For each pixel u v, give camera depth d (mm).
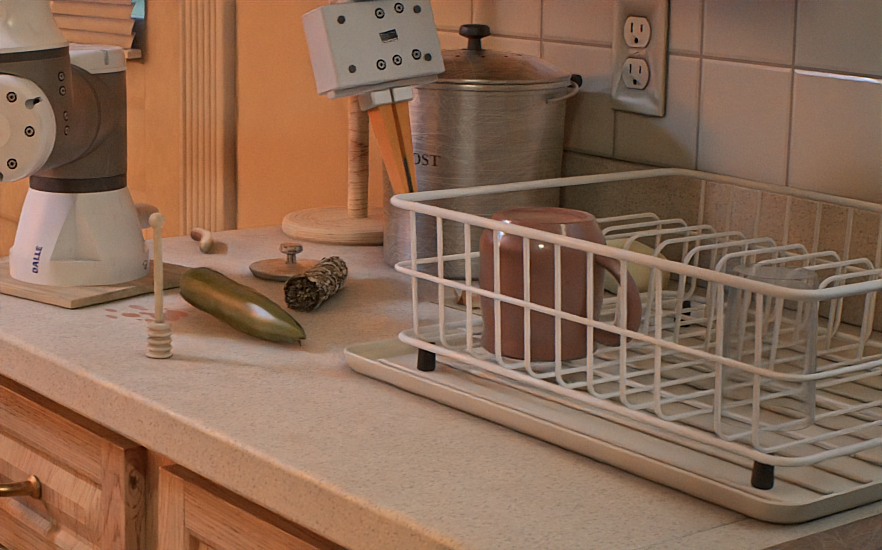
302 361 1321
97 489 1396
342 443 1118
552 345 1192
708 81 1531
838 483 1002
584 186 1675
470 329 1203
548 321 1185
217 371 1297
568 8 1677
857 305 1401
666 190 1579
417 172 1592
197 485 1243
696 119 1551
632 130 1625
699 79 1540
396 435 1133
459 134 1559
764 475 992
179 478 1261
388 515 994
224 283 1425
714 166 1540
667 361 1282
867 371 1248
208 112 2266
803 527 945
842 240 1406
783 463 972
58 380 1345
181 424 1187
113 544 1367
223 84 2227
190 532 1260
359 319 1453
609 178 1360
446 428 1146
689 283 1571
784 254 1304
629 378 1240
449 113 1557
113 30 2445
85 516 1407
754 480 996
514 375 1166
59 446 1429
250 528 1185
